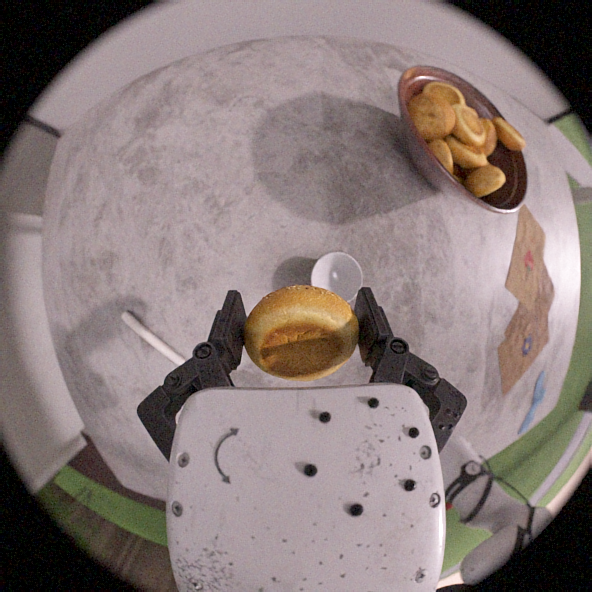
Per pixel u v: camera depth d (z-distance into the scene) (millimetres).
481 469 262
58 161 257
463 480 263
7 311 464
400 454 52
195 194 301
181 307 326
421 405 66
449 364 352
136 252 310
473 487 233
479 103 181
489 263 326
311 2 136
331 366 129
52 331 325
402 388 72
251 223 311
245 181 301
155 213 302
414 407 65
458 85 173
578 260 330
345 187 306
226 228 311
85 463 1541
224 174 298
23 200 439
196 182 298
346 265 304
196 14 119
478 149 196
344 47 252
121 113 258
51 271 304
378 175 303
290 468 50
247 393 72
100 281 314
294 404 68
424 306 334
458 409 74
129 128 269
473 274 329
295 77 270
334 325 109
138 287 319
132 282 317
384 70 264
